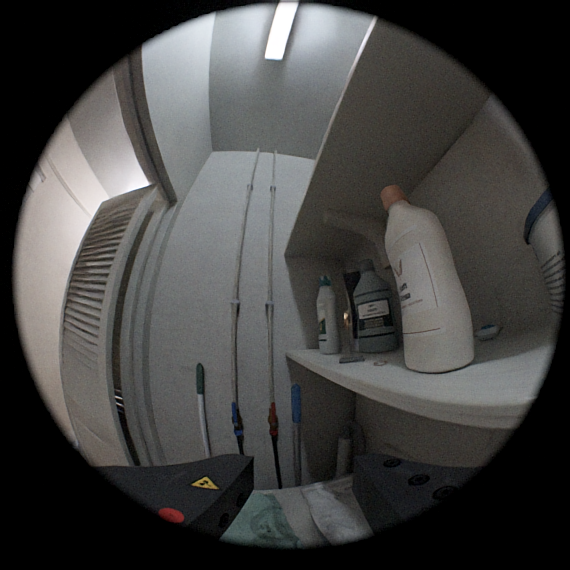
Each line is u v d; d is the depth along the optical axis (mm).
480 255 175
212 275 627
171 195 624
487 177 118
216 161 909
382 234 458
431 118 138
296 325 621
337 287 716
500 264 128
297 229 545
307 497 142
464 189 186
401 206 170
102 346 254
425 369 104
